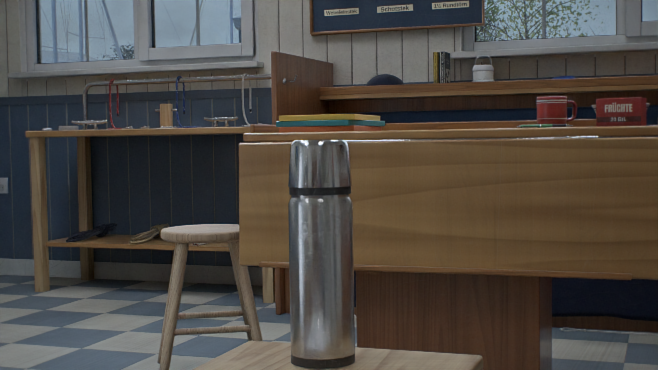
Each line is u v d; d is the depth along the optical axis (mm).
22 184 5088
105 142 4897
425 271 2370
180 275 2783
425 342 2520
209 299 4249
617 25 4046
